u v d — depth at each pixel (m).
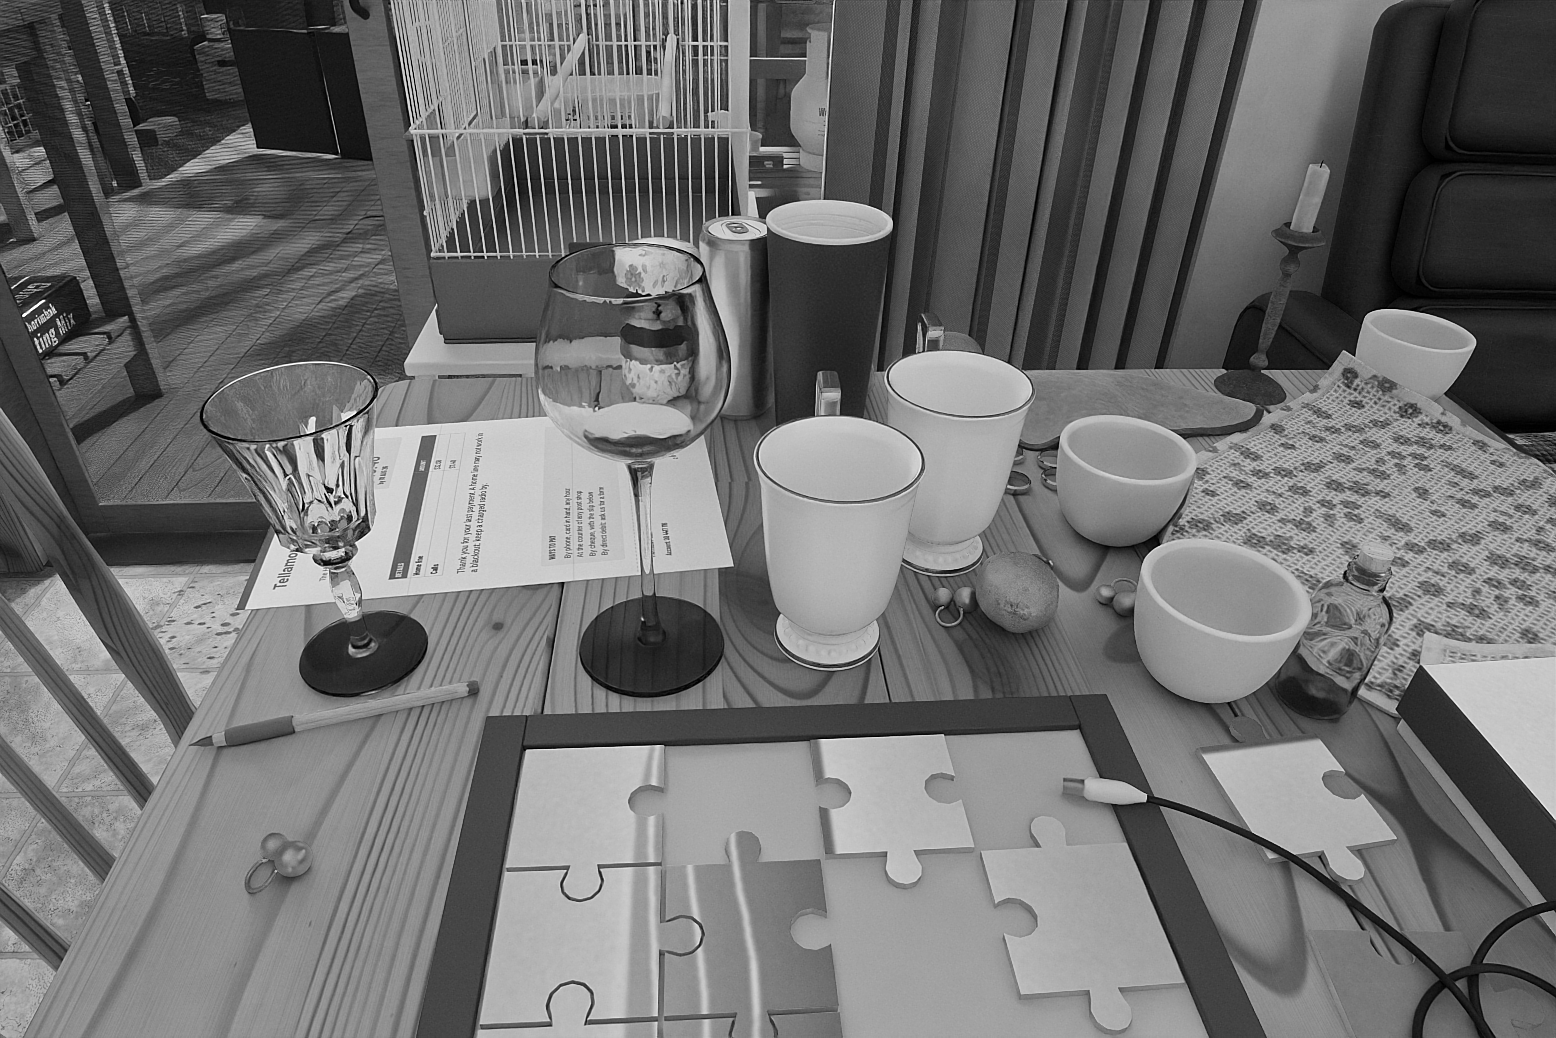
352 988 0.384
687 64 0.824
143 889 0.417
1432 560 0.632
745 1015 0.372
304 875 0.426
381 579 0.596
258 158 1.505
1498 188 1.250
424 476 0.692
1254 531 0.655
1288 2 1.382
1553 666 0.488
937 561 0.610
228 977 0.386
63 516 0.649
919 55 1.298
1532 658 0.493
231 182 1.523
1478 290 1.321
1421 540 0.650
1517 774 0.429
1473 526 0.665
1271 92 1.454
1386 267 1.360
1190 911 0.411
